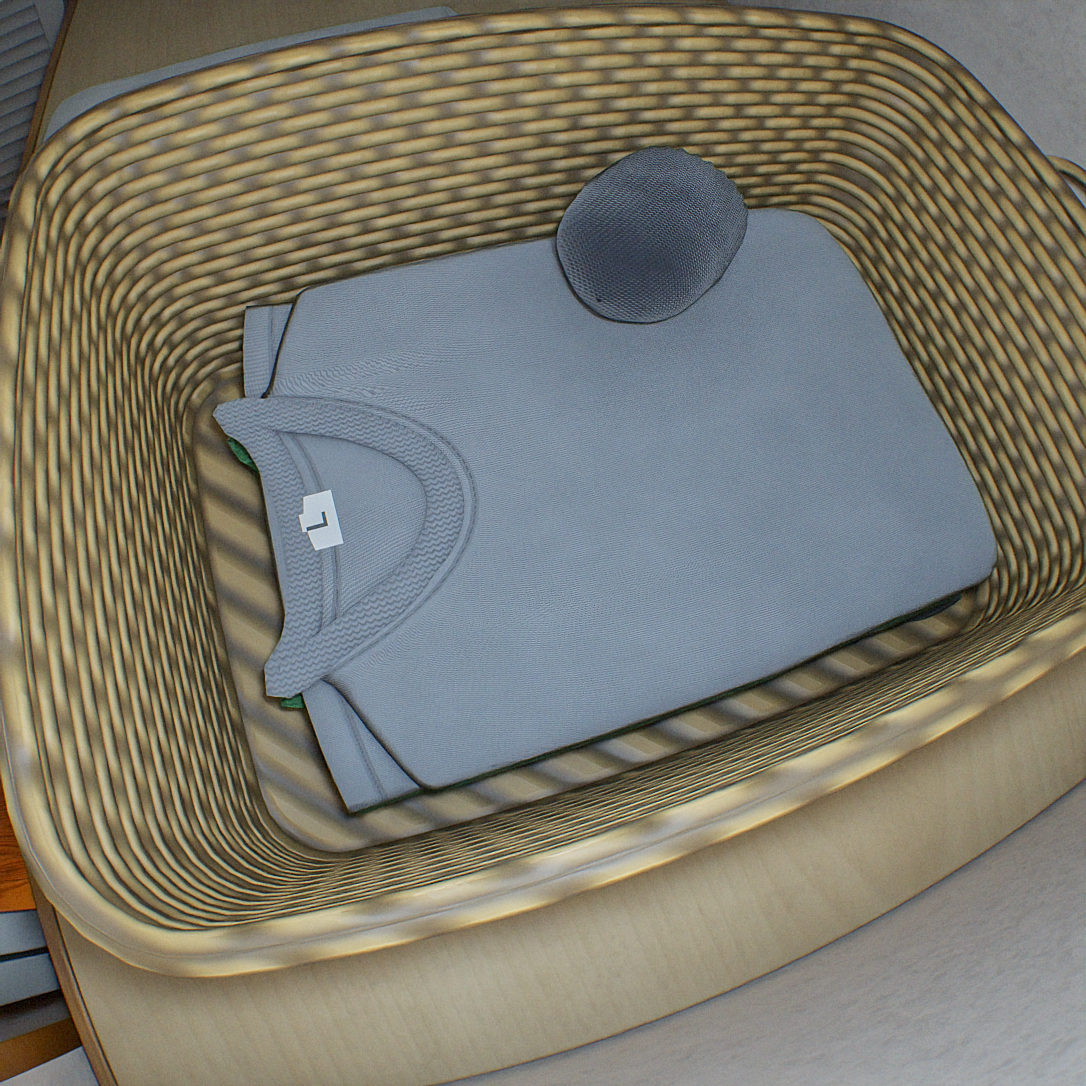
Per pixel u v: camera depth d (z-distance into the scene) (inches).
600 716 10.81
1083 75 12.05
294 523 12.06
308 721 13.47
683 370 13.49
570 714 10.79
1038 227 11.46
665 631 11.37
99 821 6.97
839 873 13.17
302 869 10.95
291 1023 11.38
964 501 12.46
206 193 11.69
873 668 14.55
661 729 13.89
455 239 14.83
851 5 18.93
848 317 14.15
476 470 12.56
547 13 10.55
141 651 9.89
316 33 21.46
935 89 12.56
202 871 8.53
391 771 10.55
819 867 13.21
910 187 14.50
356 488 12.40
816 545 12.12
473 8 23.04
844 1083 6.77
